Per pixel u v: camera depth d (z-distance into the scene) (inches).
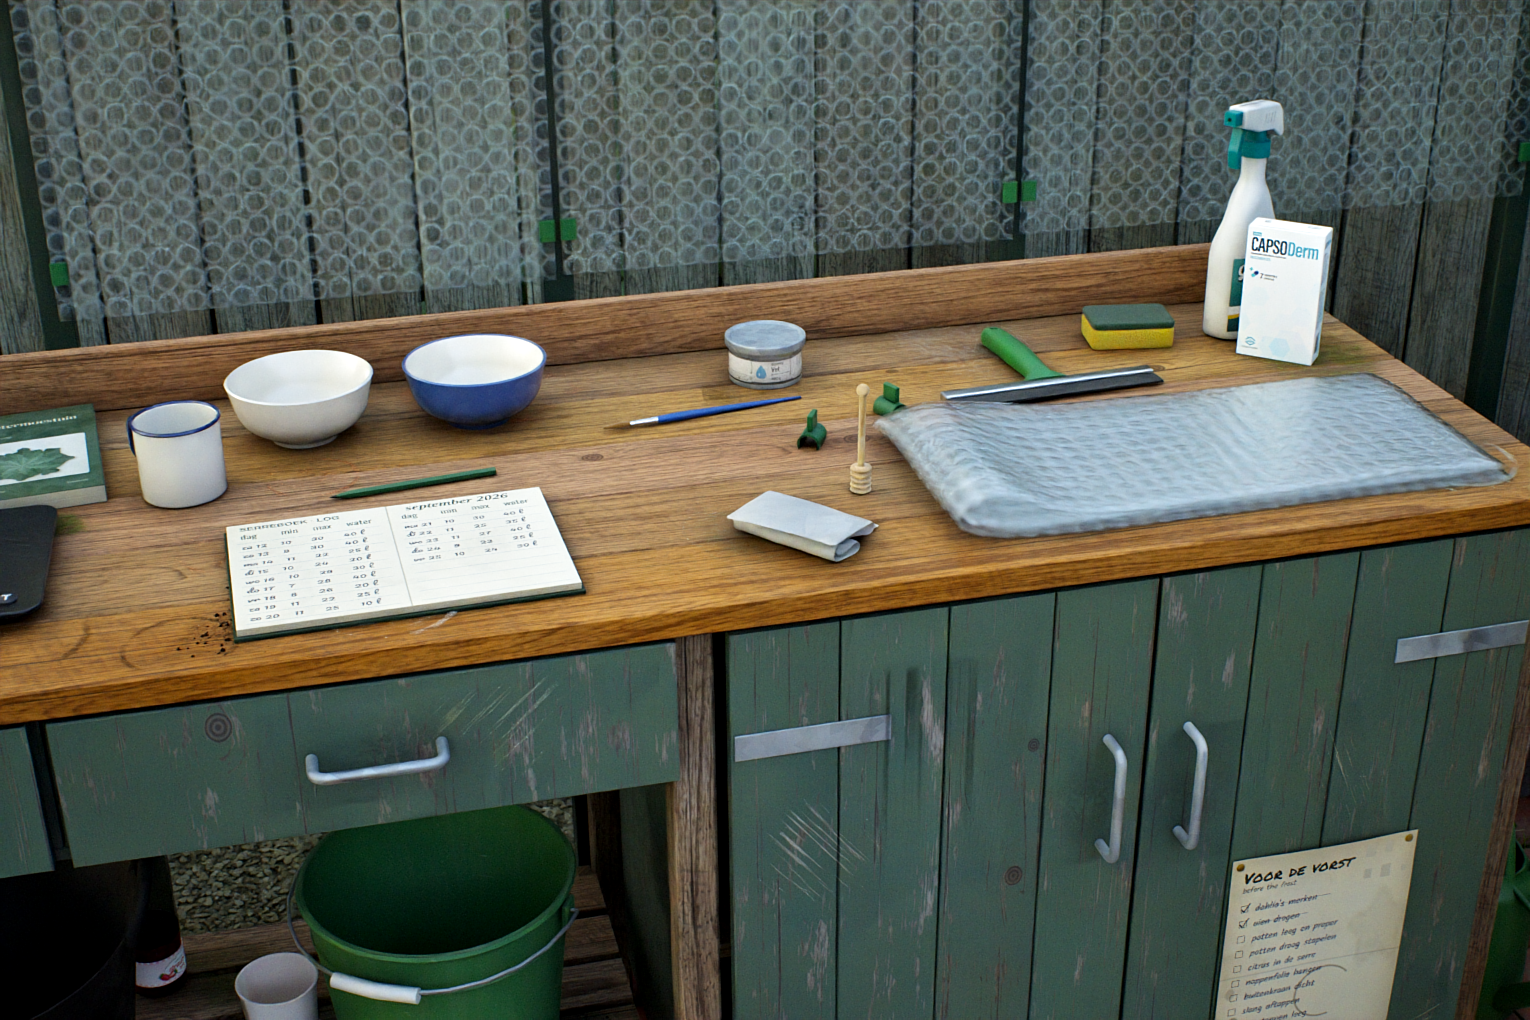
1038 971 76.66
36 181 79.94
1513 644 75.70
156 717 62.66
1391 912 80.06
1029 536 70.42
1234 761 74.68
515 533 70.05
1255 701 73.71
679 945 72.76
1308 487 73.96
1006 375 84.55
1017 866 74.15
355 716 64.44
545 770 67.14
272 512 72.81
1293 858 77.38
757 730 68.62
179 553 69.79
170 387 82.11
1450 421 79.59
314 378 80.99
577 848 100.39
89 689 61.54
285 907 107.18
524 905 84.30
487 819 83.82
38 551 68.46
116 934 81.88
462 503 72.36
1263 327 85.61
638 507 72.91
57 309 82.34
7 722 61.31
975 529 70.97
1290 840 77.12
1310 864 77.77
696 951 72.95
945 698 70.10
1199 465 75.87
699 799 70.11
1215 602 71.29
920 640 68.75
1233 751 74.46
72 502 73.34
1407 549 72.51
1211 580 70.83
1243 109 83.92
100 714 62.40
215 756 63.77
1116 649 71.05
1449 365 131.08
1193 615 71.28
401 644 63.71
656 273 114.28
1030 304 90.61
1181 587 70.62
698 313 86.69
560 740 66.79
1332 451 76.97
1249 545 70.46
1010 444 77.86
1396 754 76.64
